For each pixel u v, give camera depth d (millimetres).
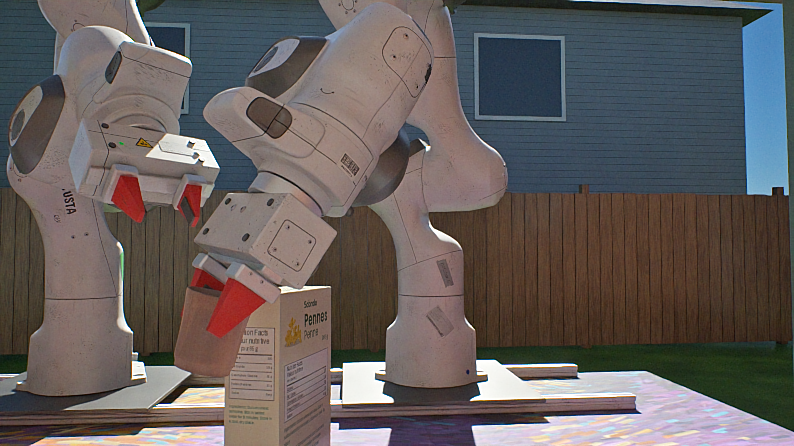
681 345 6820
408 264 949
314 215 409
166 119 581
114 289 922
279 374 524
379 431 782
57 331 877
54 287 883
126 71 530
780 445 719
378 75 456
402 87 469
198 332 406
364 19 480
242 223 421
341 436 761
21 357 6085
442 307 933
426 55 489
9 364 5717
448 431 781
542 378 1096
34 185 820
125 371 921
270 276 393
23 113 606
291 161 424
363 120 450
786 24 3293
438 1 832
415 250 942
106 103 540
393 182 584
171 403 921
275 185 432
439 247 938
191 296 411
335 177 434
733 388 4733
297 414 560
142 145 522
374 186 574
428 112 917
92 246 892
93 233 890
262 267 391
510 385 929
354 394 873
